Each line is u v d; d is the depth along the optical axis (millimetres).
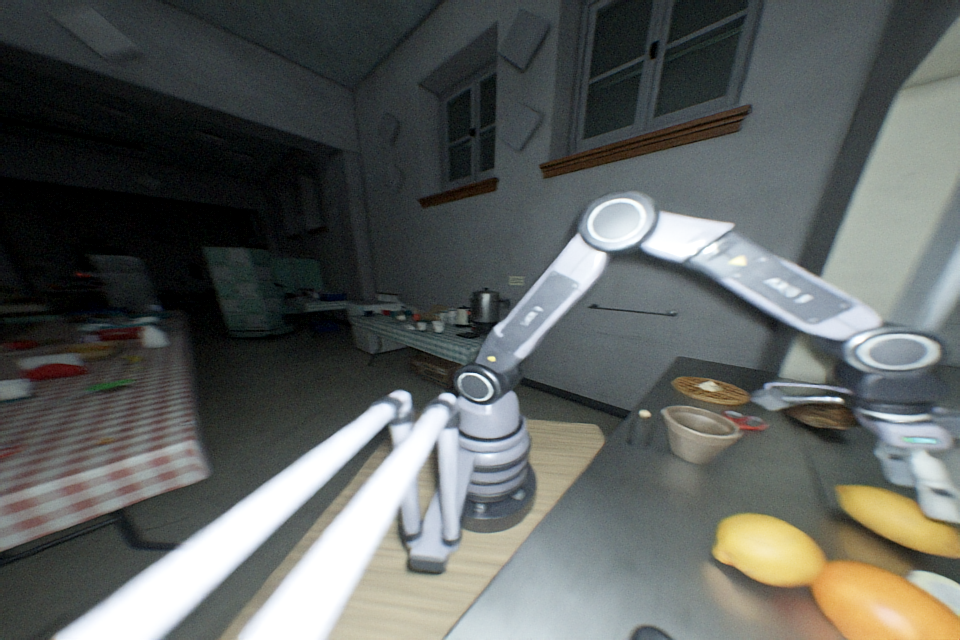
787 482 449
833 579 275
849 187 822
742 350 1467
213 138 4455
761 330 1400
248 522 101
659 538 351
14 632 784
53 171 4831
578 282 337
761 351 1418
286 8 2279
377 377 2694
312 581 80
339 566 86
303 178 5204
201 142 4734
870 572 268
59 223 7850
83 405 942
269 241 7199
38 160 4710
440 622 352
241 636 335
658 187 1545
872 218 731
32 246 7637
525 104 1941
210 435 1721
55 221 7799
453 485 264
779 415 665
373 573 407
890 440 251
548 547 337
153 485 719
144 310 5621
